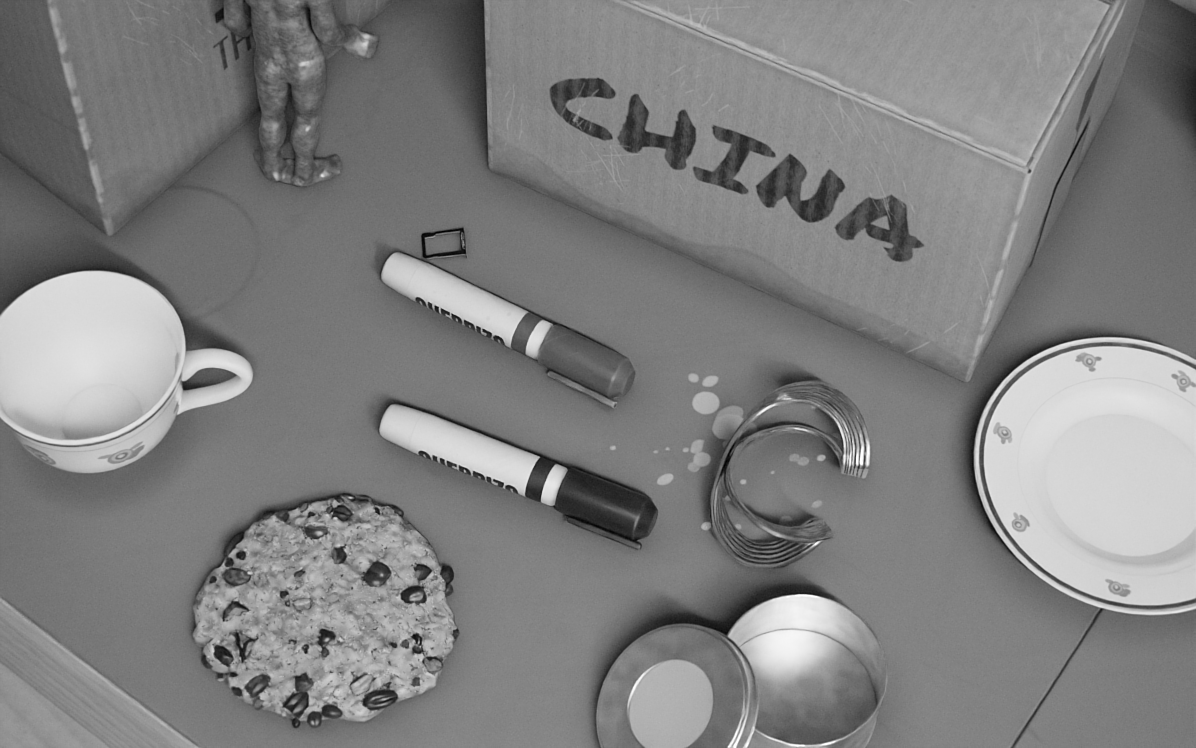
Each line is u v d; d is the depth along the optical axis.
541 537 0.890
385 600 0.855
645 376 0.937
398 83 1.032
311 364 0.937
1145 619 0.872
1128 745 0.839
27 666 0.982
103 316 0.909
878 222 0.882
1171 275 0.975
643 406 0.928
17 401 0.893
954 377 0.939
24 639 0.944
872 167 0.858
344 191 0.993
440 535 0.889
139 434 0.857
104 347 0.917
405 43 1.047
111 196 0.955
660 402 0.929
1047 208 0.937
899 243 0.886
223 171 0.999
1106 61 0.918
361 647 0.844
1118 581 0.866
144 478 0.901
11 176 0.995
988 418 0.909
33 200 0.987
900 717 0.845
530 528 0.892
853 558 0.887
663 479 0.907
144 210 0.984
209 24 0.943
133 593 0.870
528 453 0.895
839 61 0.835
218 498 0.897
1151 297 0.968
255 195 0.991
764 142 0.881
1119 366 0.928
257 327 0.948
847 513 0.899
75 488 0.898
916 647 0.863
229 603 0.856
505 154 0.983
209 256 0.970
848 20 0.848
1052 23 0.850
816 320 0.956
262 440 0.914
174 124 0.965
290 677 0.837
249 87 0.998
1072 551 0.875
